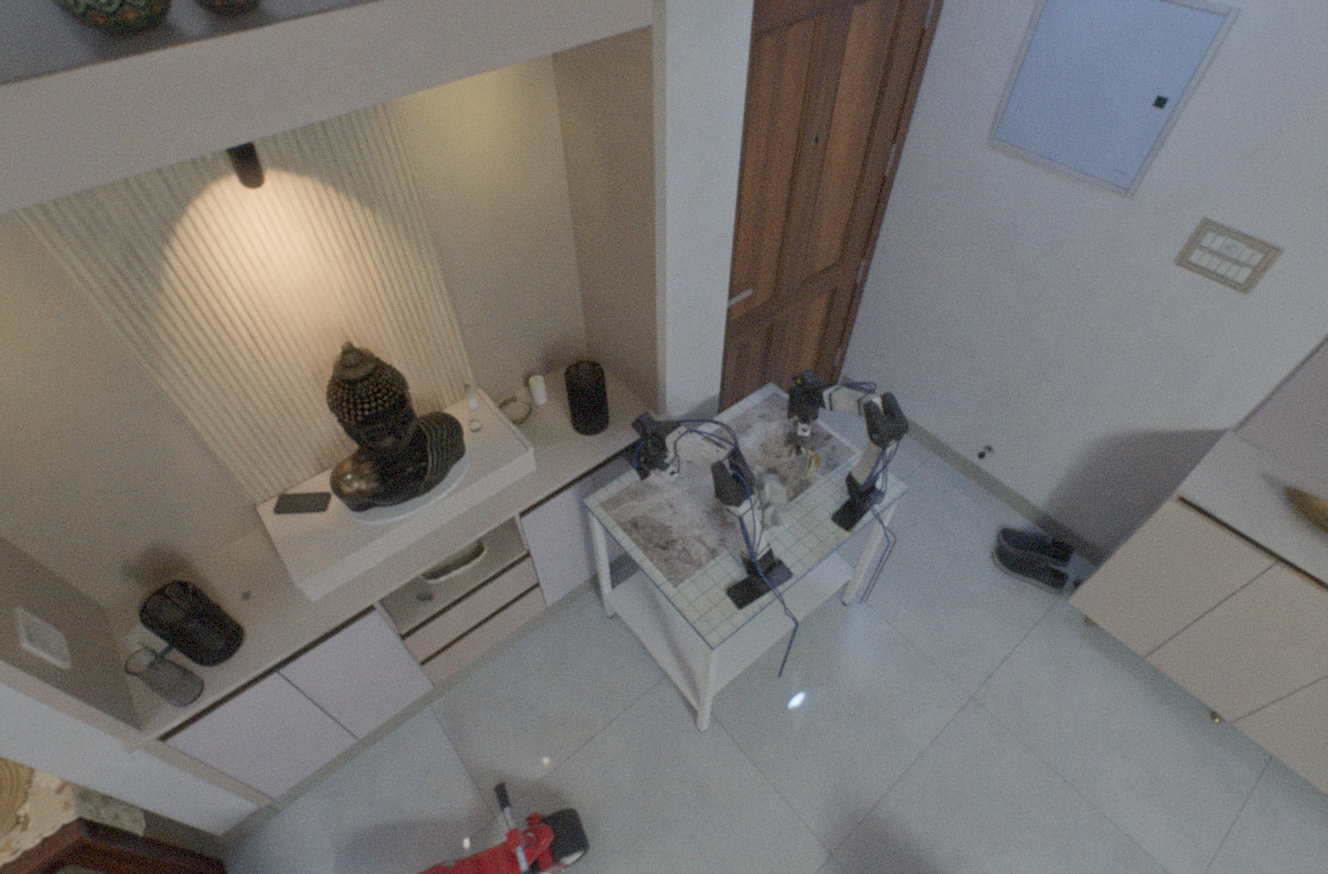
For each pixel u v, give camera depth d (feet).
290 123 3.493
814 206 8.053
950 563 9.417
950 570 9.343
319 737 7.005
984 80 7.358
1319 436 6.496
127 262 4.559
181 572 6.307
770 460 7.229
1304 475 6.718
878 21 6.860
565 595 8.795
